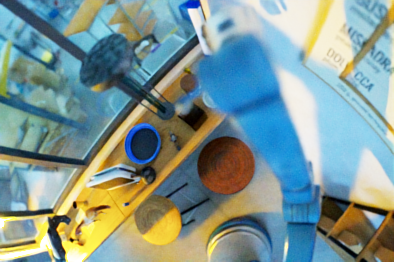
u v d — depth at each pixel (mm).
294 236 379
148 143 772
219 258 1227
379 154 402
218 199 1609
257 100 174
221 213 1572
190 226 1618
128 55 359
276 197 1469
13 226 1941
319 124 658
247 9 261
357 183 664
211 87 170
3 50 1438
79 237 783
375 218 657
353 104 381
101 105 2261
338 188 939
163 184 1784
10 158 407
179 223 938
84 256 750
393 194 408
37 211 699
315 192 364
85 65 383
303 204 369
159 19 2355
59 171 2268
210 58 176
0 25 2699
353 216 794
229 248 1229
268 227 1424
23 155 463
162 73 769
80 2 3208
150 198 1015
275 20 414
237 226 1327
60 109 2128
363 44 227
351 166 630
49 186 2299
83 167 780
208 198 1622
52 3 3755
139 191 742
